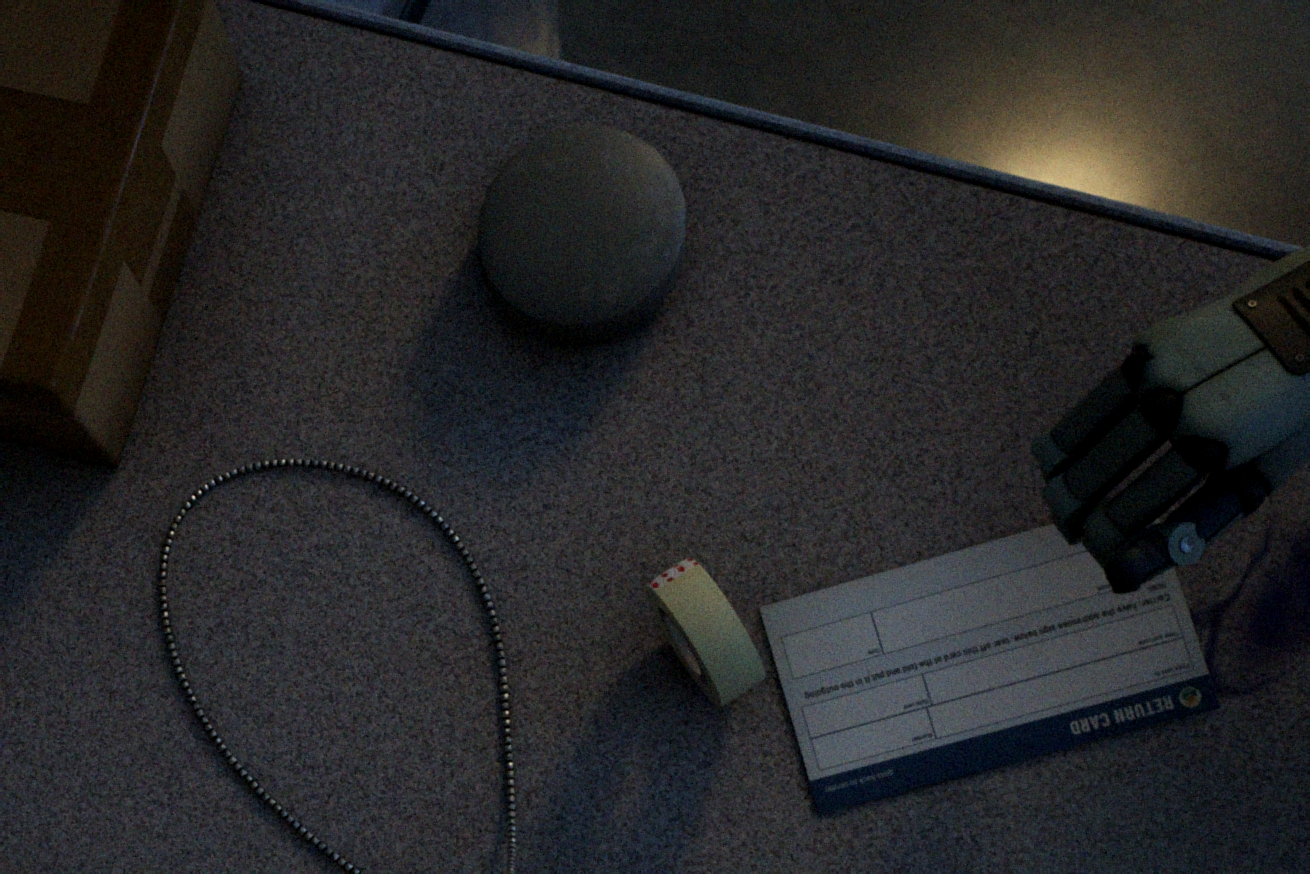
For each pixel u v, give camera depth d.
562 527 0.770
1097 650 0.722
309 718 0.782
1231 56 1.668
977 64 1.712
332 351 0.797
